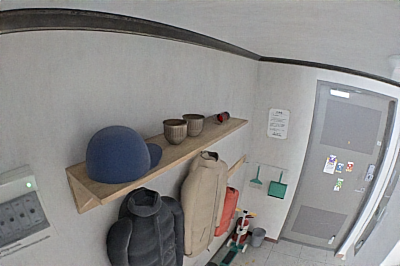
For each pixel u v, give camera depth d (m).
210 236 1.258
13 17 0.260
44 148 0.451
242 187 2.257
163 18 0.602
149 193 0.733
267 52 1.420
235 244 2.116
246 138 1.969
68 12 0.381
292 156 1.891
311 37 0.638
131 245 0.631
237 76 1.489
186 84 0.968
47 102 0.440
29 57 0.361
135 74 0.695
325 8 0.317
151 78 0.767
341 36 0.495
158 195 0.714
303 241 2.099
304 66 1.636
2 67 0.298
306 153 1.801
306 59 1.448
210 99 1.197
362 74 1.297
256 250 2.098
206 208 1.077
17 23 0.286
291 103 1.793
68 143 0.519
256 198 2.222
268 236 2.223
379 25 0.264
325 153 1.811
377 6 0.188
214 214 1.195
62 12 0.367
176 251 0.948
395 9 0.150
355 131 1.573
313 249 1.941
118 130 0.515
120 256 0.585
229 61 1.326
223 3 0.429
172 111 0.919
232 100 1.484
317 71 1.575
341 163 1.715
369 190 1.465
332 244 1.851
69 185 0.529
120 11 0.484
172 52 0.835
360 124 1.527
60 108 0.479
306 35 0.626
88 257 0.604
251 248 2.140
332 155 1.766
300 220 2.091
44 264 0.423
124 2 0.409
